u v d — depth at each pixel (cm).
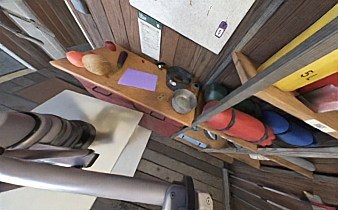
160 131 97.9
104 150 41.6
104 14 54.7
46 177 7.7
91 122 46.1
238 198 95.1
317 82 32.1
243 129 44.8
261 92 22.7
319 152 36.5
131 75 53.3
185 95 56.5
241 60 35.8
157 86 57.1
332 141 63.6
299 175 67.6
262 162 96.1
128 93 46.4
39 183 7.4
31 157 13.3
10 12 19.9
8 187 11.8
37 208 28.3
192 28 44.0
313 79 24.5
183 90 52.8
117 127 48.9
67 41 122.7
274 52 43.3
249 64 36.6
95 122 46.7
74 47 131.7
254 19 36.8
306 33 22.7
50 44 112.3
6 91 94.2
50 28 104.8
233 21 37.7
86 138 38.7
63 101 47.3
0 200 26.7
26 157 12.7
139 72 57.3
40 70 118.0
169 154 112.8
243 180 98.5
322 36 13.1
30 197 28.9
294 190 69.5
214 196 104.3
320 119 25.6
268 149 52.6
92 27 64.5
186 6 38.7
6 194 27.7
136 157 98.4
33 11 90.4
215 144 90.0
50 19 102.3
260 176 92.3
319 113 29.2
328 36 12.6
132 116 55.2
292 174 70.9
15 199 27.8
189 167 112.4
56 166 8.6
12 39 92.3
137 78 53.6
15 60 102.8
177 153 116.9
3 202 26.7
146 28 52.2
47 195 30.2
